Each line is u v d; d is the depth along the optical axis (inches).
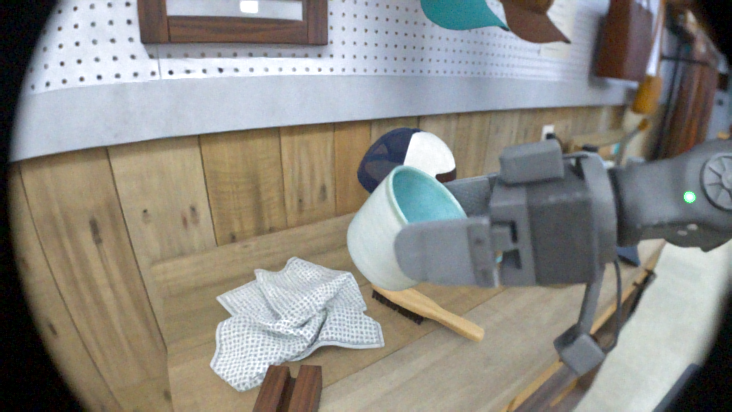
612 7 39.96
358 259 9.62
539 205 6.61
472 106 33.24
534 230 6.79
